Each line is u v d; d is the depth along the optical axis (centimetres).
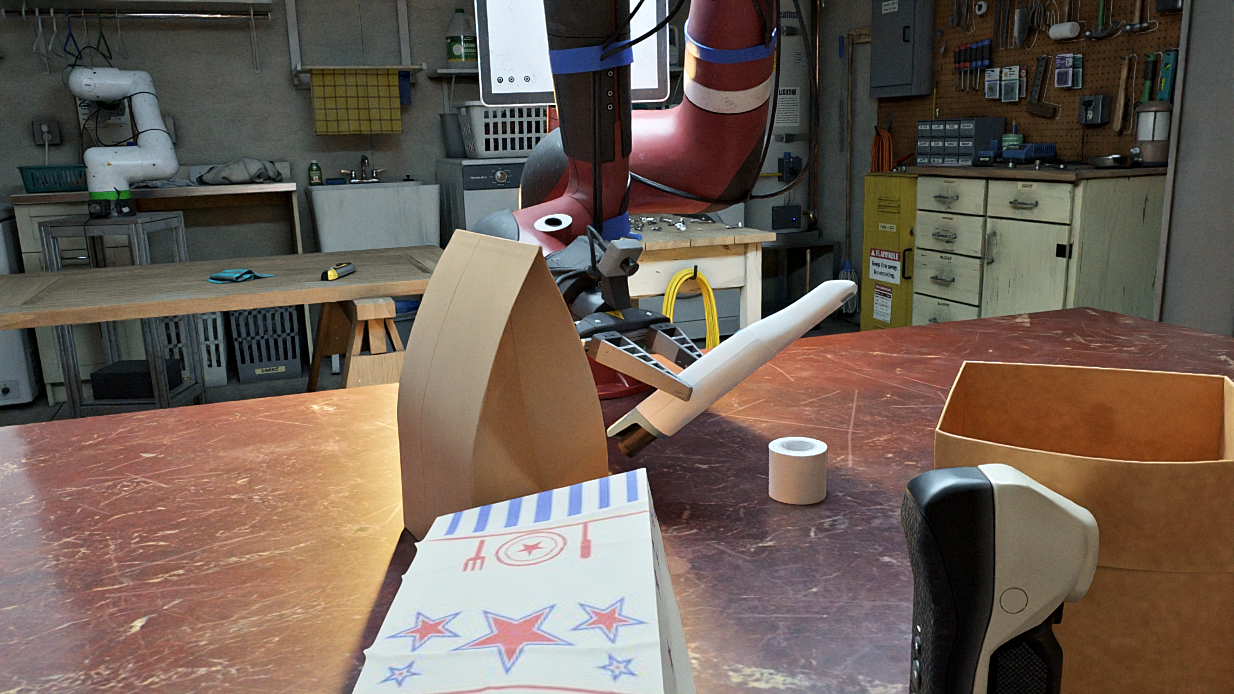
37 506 97.5
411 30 481.3
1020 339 157.9
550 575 57.2
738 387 134.1
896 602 72.5
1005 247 340.0
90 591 78.4
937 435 48.5
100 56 435.4
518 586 56.3
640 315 97.1
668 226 275.0
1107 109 352.4
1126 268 321.7
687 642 67.7
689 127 117.0
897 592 74.0
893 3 447.3
